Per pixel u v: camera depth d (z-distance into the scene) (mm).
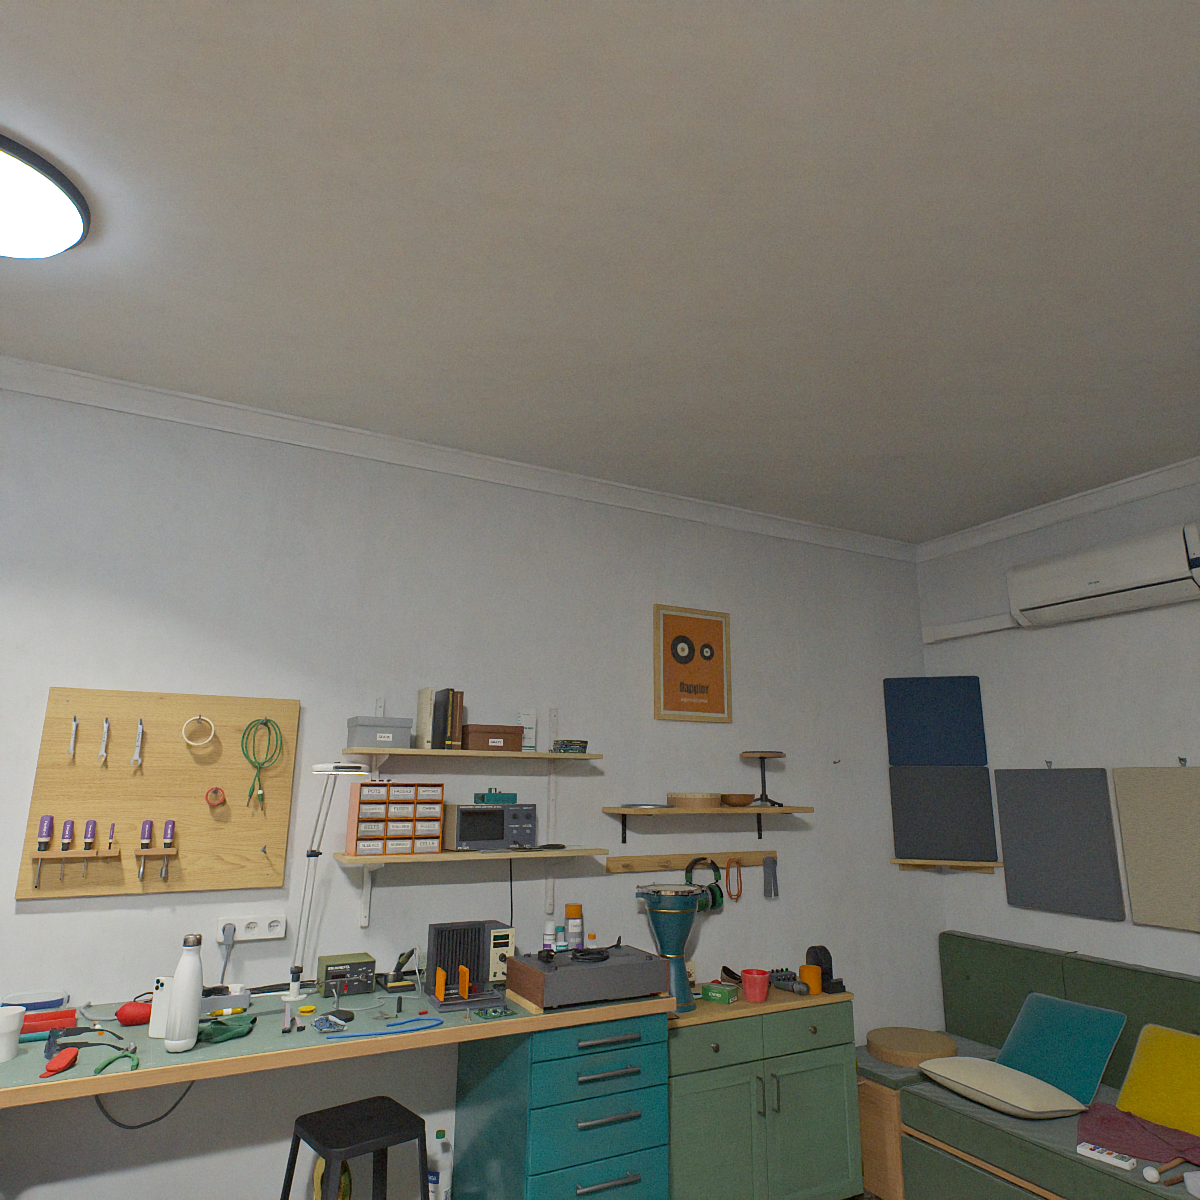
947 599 4197
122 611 2556
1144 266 2010
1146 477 3328
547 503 3375
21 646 2412
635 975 2397
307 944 2618
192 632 2640
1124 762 3329
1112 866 3273
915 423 2887
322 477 2945
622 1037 2319
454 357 2465
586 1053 2304
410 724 2721
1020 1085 2764
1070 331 2298
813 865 3660
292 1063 1927
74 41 1422
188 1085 2393
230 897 2541
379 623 2938
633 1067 2320
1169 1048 2840
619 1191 2270
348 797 2768
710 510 3731
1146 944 3177
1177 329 2283
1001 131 1600
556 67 1465
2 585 2420
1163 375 2538
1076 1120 2755
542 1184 2174
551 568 3322
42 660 2430
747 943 3411
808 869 3642
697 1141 2694
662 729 3422
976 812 3832
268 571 2790
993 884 3781
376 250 1973
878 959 3731
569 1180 2210
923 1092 3005
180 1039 1903
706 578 3696
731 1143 2752
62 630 2470
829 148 1646
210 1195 2365
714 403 2748
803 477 3400
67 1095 1718
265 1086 2485
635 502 3564
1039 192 1763
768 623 3819
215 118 1584
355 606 2909
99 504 2585
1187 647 3172
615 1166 2279
